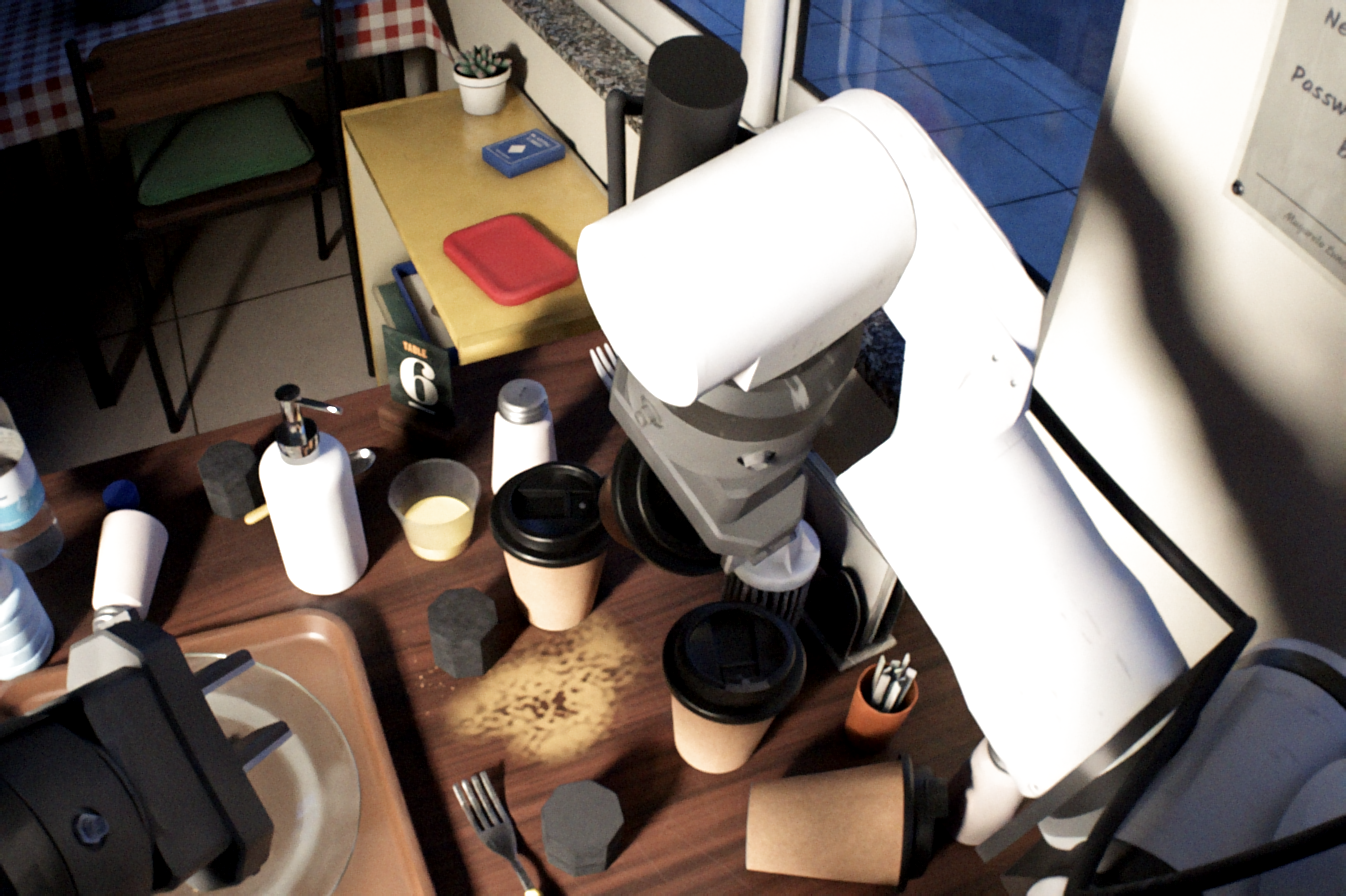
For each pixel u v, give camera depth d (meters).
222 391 2.147
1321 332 0.450
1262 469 0.511
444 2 1.906
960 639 0.311
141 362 2.221
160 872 0.359
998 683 0.300
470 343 1.144
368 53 1.816
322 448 0.775
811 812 0.613
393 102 1.573
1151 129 0.537
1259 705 0.267
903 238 0.339
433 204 1.351
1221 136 0.486
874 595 0.735
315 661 0.783
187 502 0.908
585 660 0.787
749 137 0.399
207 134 1.964
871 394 0.920
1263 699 0.268
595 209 1.337
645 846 0.671
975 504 0.300
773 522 0.496
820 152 0.331
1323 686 0.259
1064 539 0.296
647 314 0.327
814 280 0.328
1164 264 0.556
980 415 0.306
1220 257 0.511
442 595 0.778
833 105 0.348
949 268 0.336
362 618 0.818
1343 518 0.454
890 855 0.587
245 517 0.891
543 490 0.766
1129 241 0.580
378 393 1.012
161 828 0.361
